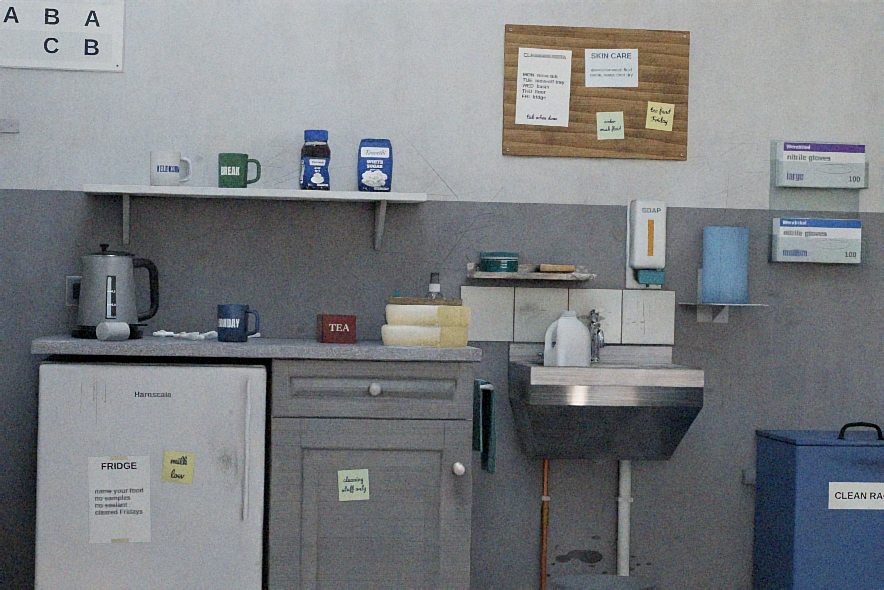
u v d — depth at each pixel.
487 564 5.909
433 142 5.882
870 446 5.608
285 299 5.834
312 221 5.842
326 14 5.842
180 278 5.798
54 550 5.177
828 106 6.022
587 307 5.932
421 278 5.880
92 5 5.757
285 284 5.833
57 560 5.178
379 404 5.284
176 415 5.211
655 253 5.874
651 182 5.959
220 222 5.810
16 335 5.744
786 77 6.006
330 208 5.847
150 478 5.204
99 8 5.759
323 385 5.268
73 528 5.182
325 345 5.286
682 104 5.955
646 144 5.943
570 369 5.546
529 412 5.597
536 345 5.906
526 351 5.902
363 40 5.856
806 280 6.017
